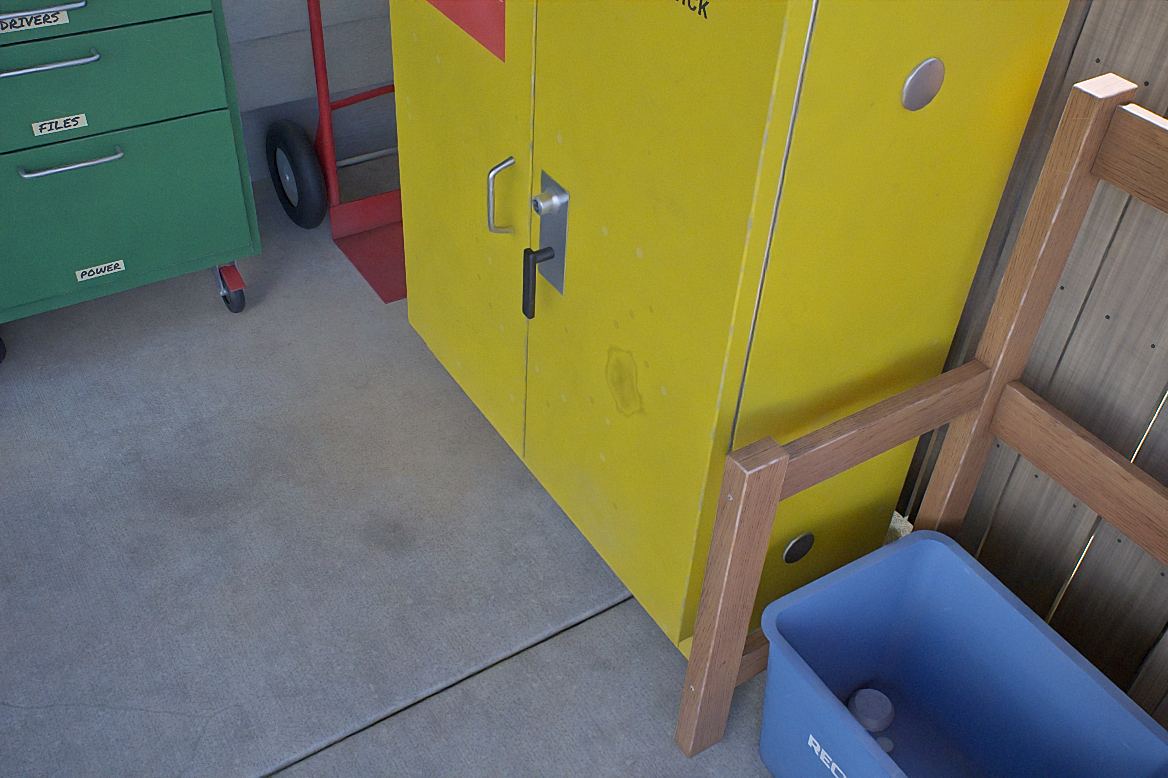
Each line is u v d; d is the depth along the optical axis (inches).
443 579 74.20
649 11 48.70
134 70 77.20
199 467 80.67
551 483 74.25
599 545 70.95
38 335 90.70
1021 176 61.65
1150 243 56.51
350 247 102.13
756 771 64.96
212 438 82.96
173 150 81.96
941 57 48.01
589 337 63.07
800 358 55.61
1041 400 58.46
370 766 63.87
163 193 83.45
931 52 47.45
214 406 85.56
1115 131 49.59
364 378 88.94
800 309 53.14
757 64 43.90
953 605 63.69
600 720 66.88
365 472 81.18
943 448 62.94
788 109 44.66
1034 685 60.15
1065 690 58.45
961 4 46.72
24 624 69.88
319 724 65.69
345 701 66.92
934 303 59.67
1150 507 54.33
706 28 45.82
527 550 76.47
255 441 82.96
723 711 63.95
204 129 82.33
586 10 52.81
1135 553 63.38
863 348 58.36
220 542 75.57
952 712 66.08
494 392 77.58
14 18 71.36
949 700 66.03
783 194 47.50
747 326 51.65
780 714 60.81
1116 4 54.13
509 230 66.71
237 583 73.06
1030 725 61.16
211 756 63.84
